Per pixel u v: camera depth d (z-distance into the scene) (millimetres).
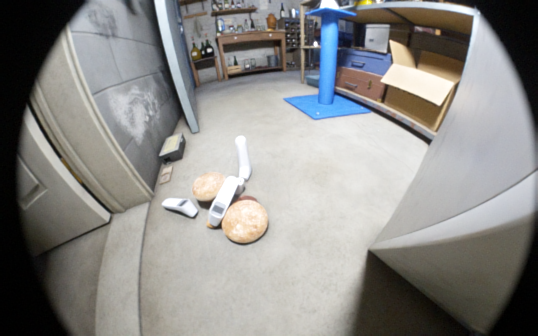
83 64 162
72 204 266
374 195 437
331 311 237
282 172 537
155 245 348
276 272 306
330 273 295
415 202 174
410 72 578
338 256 320
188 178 545
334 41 702
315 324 222
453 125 140
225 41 1907
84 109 202
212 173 452
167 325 207
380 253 235
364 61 862
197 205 450
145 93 547
